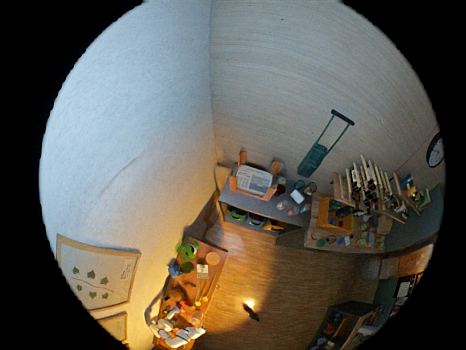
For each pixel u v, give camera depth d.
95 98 0.113
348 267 1.534
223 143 1.139
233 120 0.887
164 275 0.741
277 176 1.258
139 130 0.342
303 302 1.268
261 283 1.481
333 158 0.842
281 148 0.973
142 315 0.328
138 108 0.293
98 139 0.182
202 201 1.332
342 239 1.020
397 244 0.653
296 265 1.636
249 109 0.769
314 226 1.094
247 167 1.192
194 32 0.268
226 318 1.112
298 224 1.030
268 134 0.901
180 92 0.462
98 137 0.180
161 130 0.462
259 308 1.245
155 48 0.191
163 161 0.552
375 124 0.445
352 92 0.397
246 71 0.544
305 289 1.403
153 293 0.550
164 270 0.740
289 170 1.161
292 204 1.122
